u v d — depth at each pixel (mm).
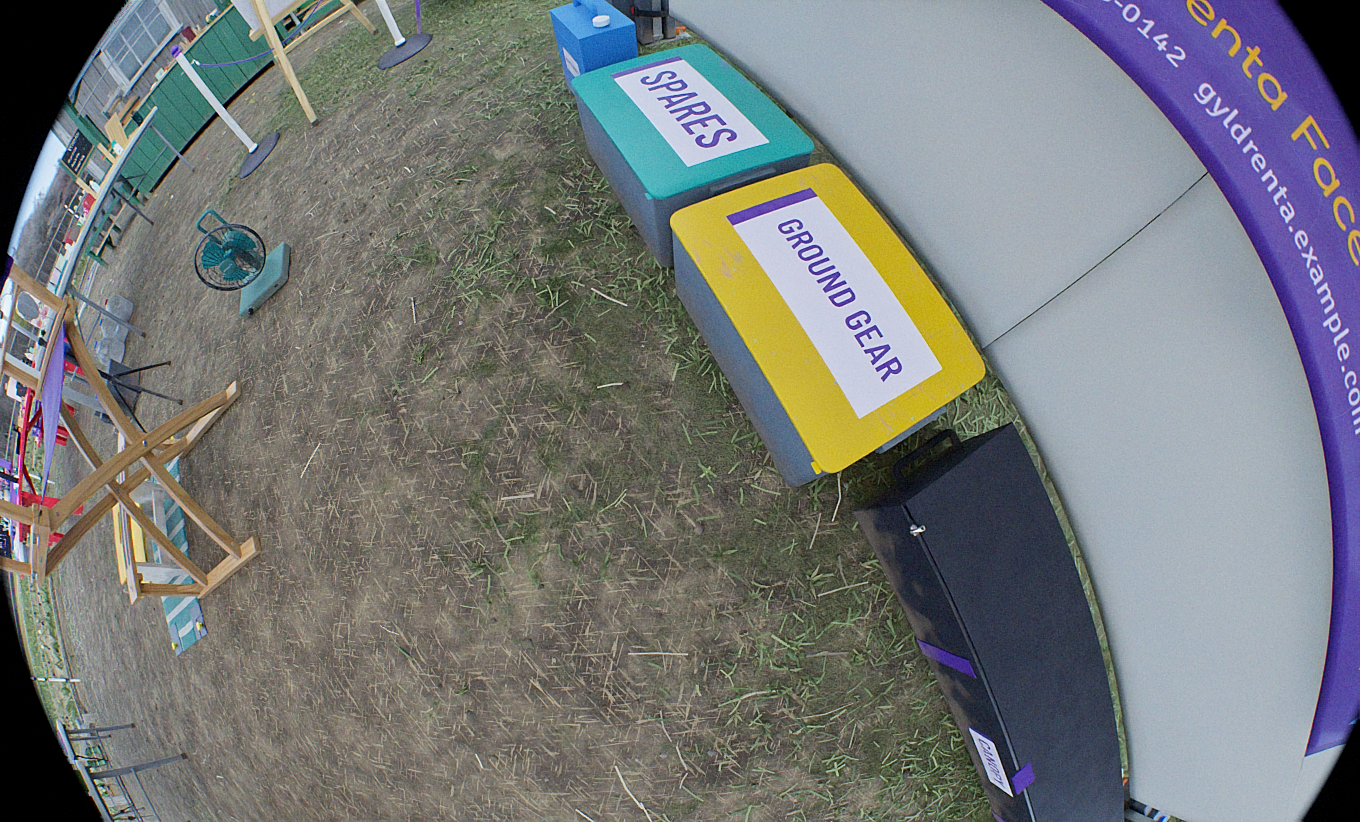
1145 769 462
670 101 768
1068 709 506
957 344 650
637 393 866
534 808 654
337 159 1058
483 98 1100
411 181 1008
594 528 800
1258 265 178
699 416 859
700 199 756
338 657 704
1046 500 598
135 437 411
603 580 782
